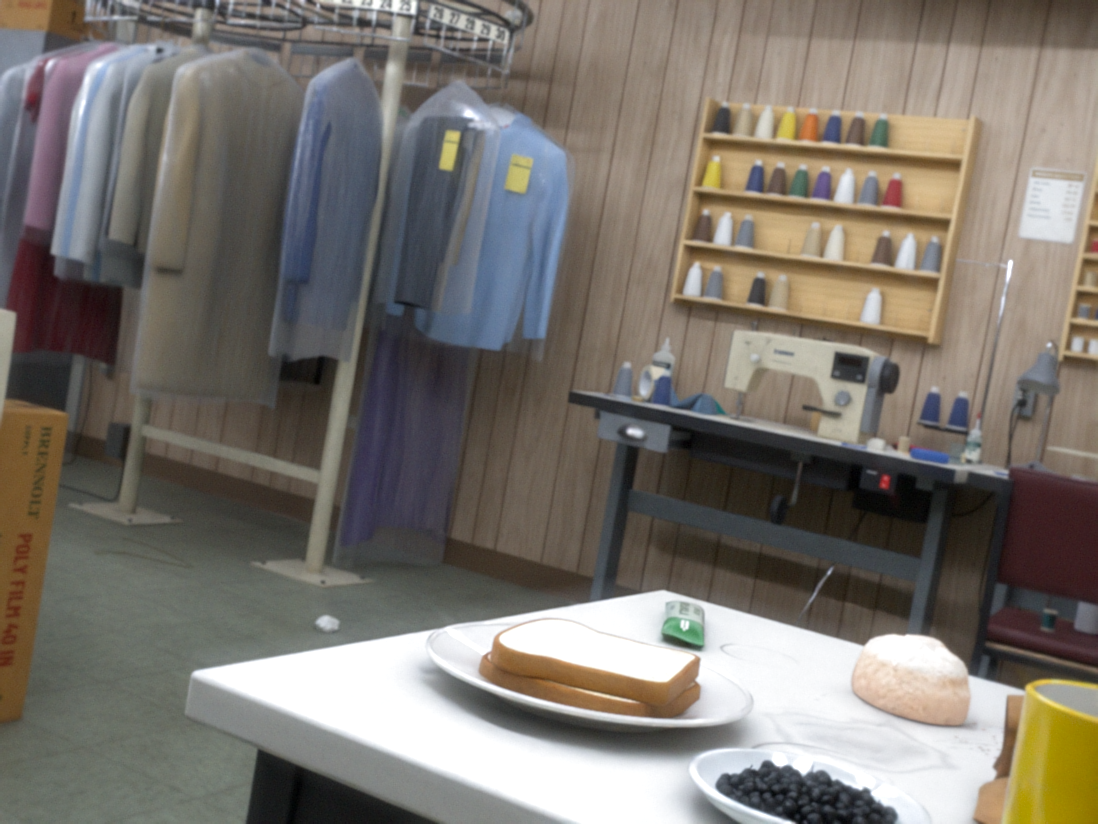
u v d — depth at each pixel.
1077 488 3.008
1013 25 4.197
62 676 3.085
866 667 0.967
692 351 4.707
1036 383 3.902
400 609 4.313
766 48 4.609
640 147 4.838
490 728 0.753
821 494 4.453
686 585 4.686
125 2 6.206
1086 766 0.586
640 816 0.656
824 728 0.873
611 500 4.442
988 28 4.235
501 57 4.718
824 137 4.414
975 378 4.216
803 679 0.999
